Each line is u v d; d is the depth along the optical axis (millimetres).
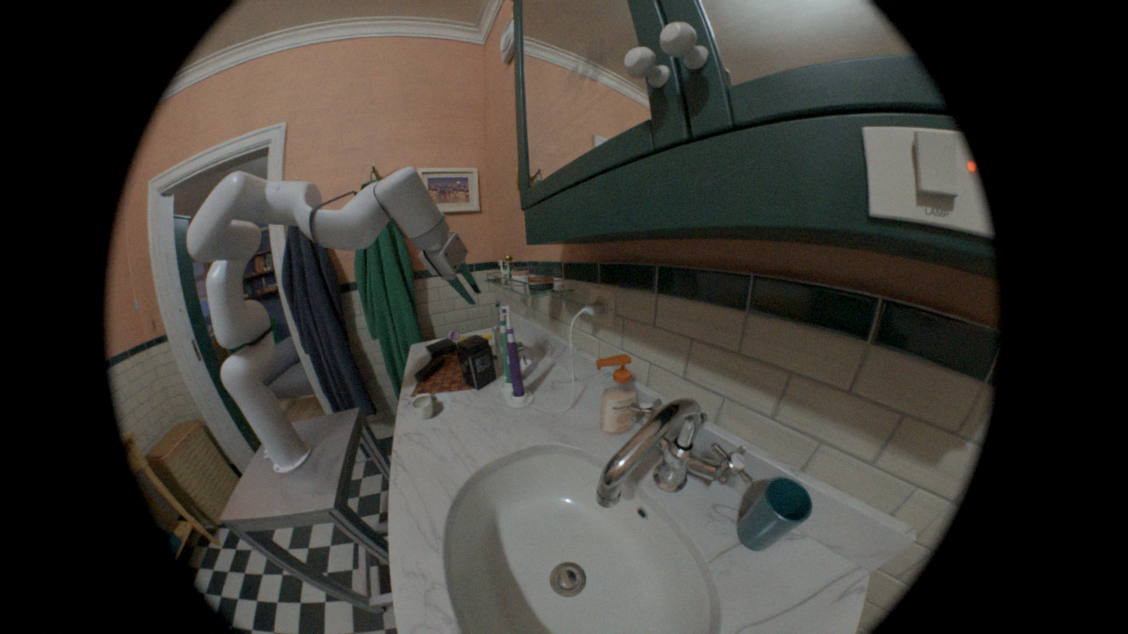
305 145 582
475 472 328
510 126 742
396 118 793
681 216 152
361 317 967
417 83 769
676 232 191
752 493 204
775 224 94
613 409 376
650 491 271
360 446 1054
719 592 108
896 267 70
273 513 159
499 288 1237
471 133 1020
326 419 469
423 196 290
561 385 585
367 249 817
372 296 867
